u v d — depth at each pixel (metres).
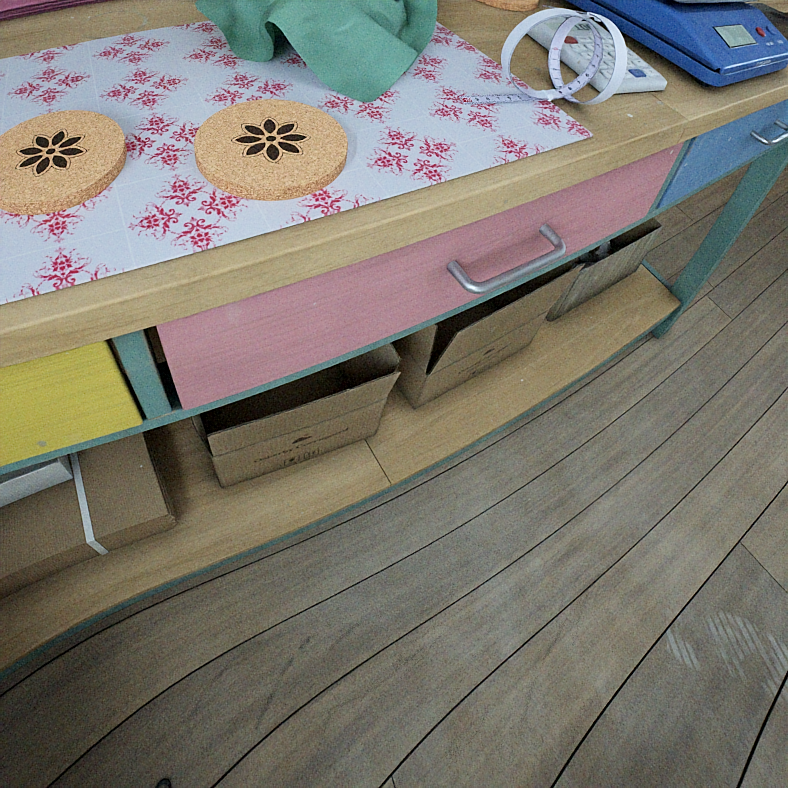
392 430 0.933
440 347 1.086
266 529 0.764
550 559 0.868
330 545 0.879
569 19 0.443
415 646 0.746
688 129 0.465
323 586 0.816
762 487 0.984
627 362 1.256
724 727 0.711
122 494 0.708
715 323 1.367
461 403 0.987
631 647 0.760
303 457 0.855
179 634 0.730
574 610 0.797
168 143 0.345
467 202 0.339
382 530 0.910
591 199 0.498
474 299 0.508
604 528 0.915
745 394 1.174
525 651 0.747
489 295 0.521
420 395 0.934
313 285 0.359
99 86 0.397
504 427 1.008
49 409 0.308
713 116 0.485
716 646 0.774
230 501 0.796
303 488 0.829
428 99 0.421
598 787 0.653
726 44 0.517
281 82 0.421
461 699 0.697
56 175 0.295
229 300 0.285
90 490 0.703
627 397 1.171
